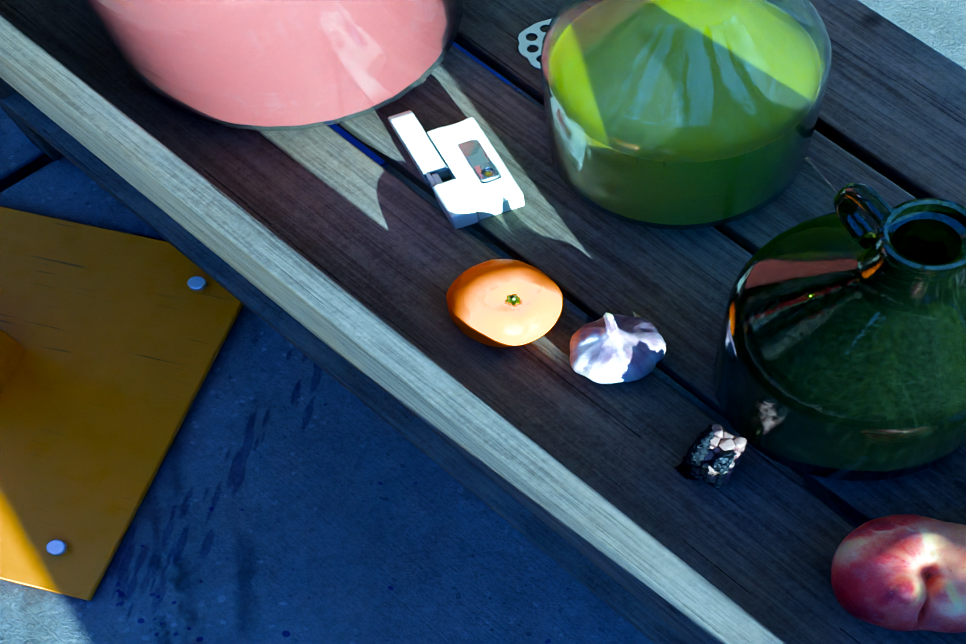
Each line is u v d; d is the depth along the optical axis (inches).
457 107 45.36
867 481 40.27
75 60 46.65
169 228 63.00
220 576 63.81
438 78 45.79
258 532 64.48
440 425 39.76
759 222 43.37
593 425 41.23
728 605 35.28
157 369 66.99
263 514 64.78
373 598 63.13
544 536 57.12
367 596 63.17
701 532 39.93
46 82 41.81
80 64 46.58
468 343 42.35
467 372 42.01
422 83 45.75
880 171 44.57
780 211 43.47
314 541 64.20
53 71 41.94
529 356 42.11
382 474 65.21
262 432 66.23
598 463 40.80
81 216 70.84
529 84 45.59
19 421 66.35
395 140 45.02
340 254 43.62
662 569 35.69
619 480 40.59
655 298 42.63
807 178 43.84
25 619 63.50
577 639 62.06
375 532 64.23
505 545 63.73
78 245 69.59
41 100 44.36
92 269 69.07
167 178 40.44
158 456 65.40
